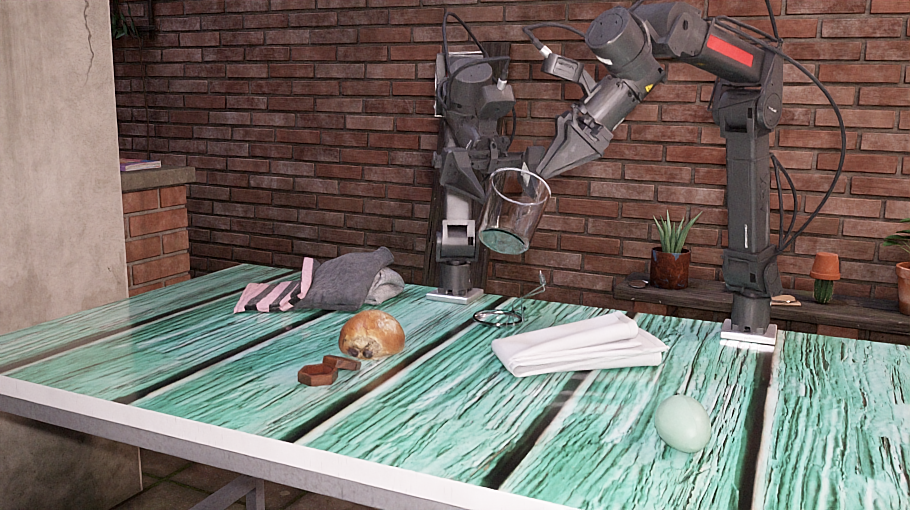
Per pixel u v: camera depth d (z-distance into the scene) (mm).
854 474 832
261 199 3671
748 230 1234
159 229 2424
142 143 3938
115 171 2006
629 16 951
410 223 3343
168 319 1355
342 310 1420
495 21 3027
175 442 976
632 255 2953
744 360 1192
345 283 1424
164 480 2258
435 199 3156
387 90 3282
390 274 1493
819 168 2622
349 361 1101
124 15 3844
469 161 1077
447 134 1462
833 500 777
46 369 1104
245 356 1174
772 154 1217
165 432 966
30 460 1866
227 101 3655
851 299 2582
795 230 2686
